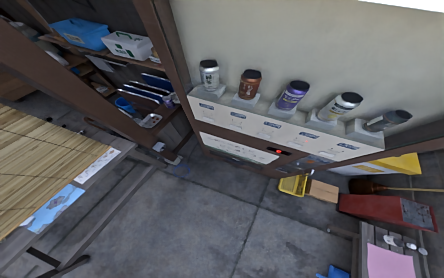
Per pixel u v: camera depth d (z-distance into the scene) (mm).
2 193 505
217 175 1642
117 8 882
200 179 1608
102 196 1466
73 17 1068
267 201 1512
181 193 1517
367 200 1256
